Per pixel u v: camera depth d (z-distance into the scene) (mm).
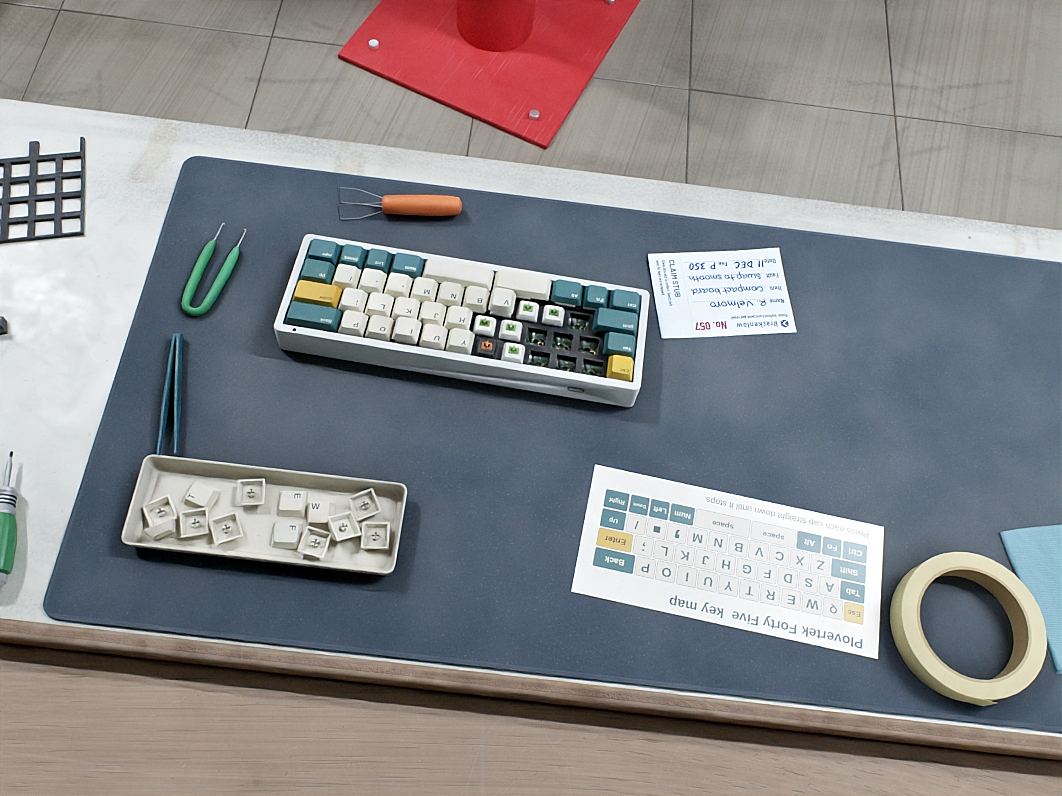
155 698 193
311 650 590
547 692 192
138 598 593
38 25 1749
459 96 1732
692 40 1848
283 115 1700
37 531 609
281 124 1692
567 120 1742
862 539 642
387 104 1728
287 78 1737
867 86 1829
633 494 644
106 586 595
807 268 733
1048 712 603
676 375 686
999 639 621
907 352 708
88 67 1715
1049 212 1731
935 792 196
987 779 197
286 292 663
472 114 1720
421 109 1729
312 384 662
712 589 621
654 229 738
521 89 1749
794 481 657
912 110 1811
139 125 749
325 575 607
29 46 1726
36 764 186
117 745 188
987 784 197
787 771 195
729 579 624
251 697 194
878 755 198
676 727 197
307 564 594
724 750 196
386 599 603
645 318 678
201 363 663
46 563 601
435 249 716
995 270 745
